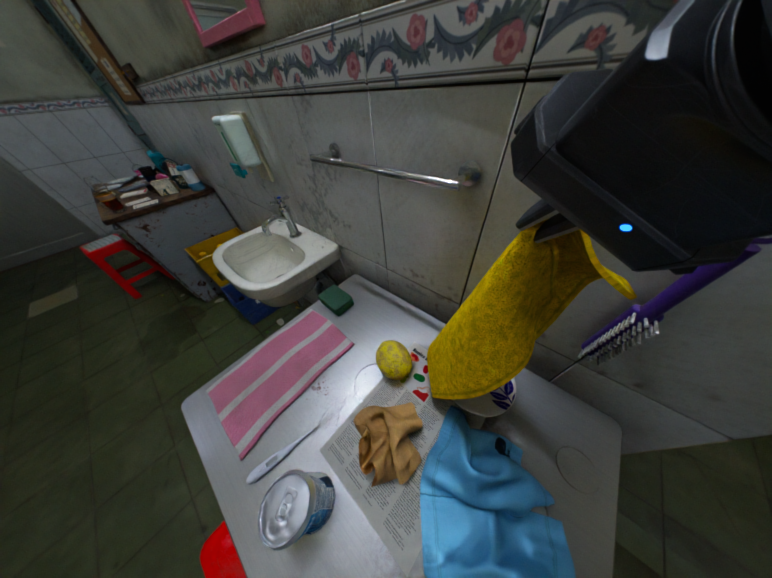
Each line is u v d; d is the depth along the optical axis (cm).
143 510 86.9
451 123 29.9
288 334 55.5
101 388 125.6
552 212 13.8
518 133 11.6
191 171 134.7
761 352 23.7
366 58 31.7
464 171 32.0
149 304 174.9
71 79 206.6
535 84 22.6
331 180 55.5
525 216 16.7
